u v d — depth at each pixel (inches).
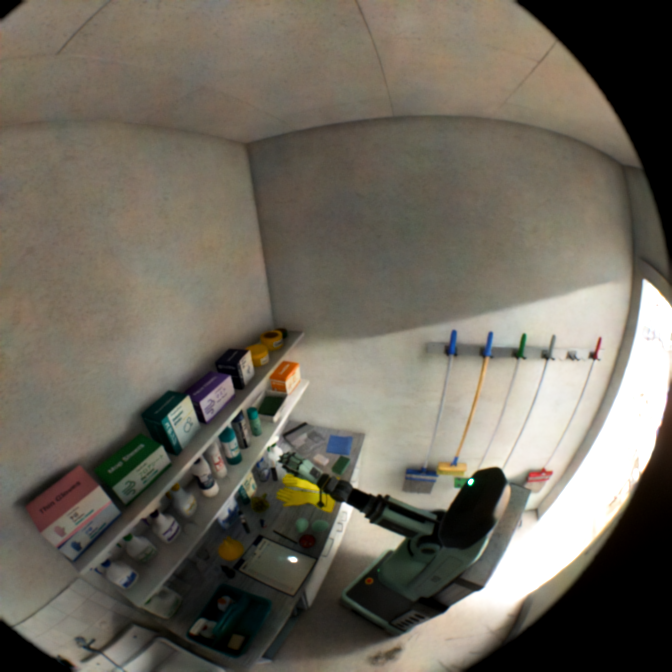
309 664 26.83
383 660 22.43
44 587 13.84
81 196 24.31
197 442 33.49
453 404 52.27
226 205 47.51
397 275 48.90
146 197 32.35
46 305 22.27
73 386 25.05
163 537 29.05
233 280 50.85
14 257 18.66
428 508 66.09
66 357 24.43
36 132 17.35
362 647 29.40
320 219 51.45
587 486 36.42
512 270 37.85
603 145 11.95
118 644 16.63
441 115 33.54
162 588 27.75
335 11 11.19
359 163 43.98
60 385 23.65
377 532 64.89
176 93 23.43
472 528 13.15
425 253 44.97
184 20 10.96
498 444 49.39
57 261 22.99
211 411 37.38
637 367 55.14
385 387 58.63
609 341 27.45
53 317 23.04
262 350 50.46
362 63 20.00
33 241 20.28
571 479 33.96
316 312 59.51
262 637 22.96
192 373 42.23
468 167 35.36
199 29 12.62
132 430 31.96
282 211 54.14
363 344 57.33
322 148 45.62
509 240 36.36
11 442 17.71
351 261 51.97
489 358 45.29
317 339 61.90
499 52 9.80
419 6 8.08
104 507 20.69
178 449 31.57
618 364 25.30
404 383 56.16
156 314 35.63
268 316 63.32
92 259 26.72
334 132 43.38
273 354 53.43
